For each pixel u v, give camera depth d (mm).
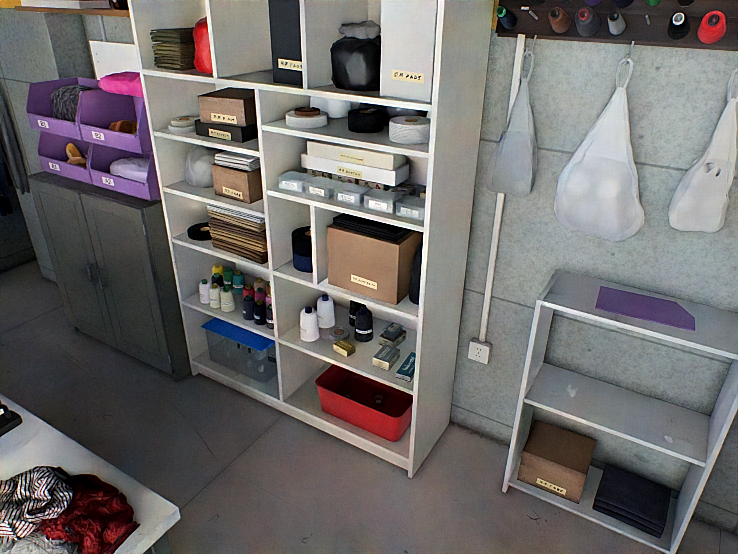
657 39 1533
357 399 2536
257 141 2119
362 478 2261
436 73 1525
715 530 2062
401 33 1573
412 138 1710
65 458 1299
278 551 1965
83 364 2906
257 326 2439
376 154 1959
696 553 1976
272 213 2110
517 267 2075
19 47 2833
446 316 2117
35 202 2784
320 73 1807
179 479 2244
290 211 2205
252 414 2588
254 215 2171
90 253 2699
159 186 2364
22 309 3381
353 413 2348
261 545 1985
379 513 2113
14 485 1093
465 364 2390
